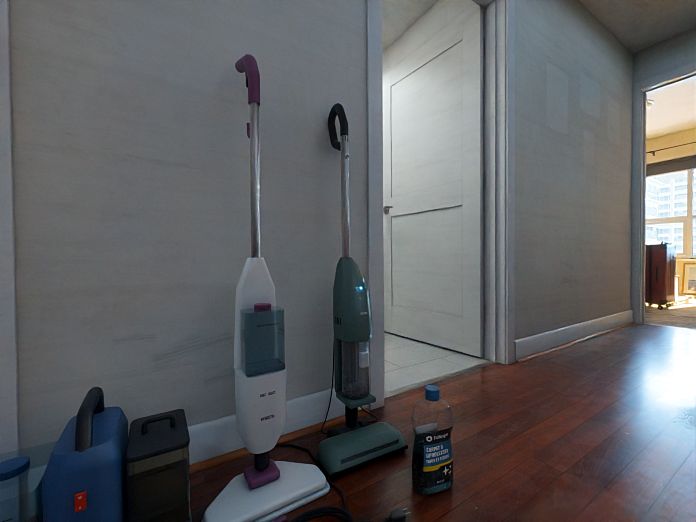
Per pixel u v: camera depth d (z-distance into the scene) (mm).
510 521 691
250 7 956
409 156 2221
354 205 1168
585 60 2216
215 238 908
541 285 1914
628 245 2706
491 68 1737
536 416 1146
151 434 631
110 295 778
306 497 749
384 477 833
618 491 777
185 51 862
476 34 1781
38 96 705
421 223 2140
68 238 734
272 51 994
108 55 771
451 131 1934
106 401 775
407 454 929
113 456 540
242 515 672
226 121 921
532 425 1085
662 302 3388
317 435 1033
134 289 804
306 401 1054
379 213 1214
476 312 1806
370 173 1189
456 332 1918
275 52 999
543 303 1929
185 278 867
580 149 2186
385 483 810
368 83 1182
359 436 929
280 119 1010
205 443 885
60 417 729
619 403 1243
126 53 791
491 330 1760
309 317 1072
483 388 1395
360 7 1175
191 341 876
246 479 761
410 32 2382
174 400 855
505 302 1704
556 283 2016
